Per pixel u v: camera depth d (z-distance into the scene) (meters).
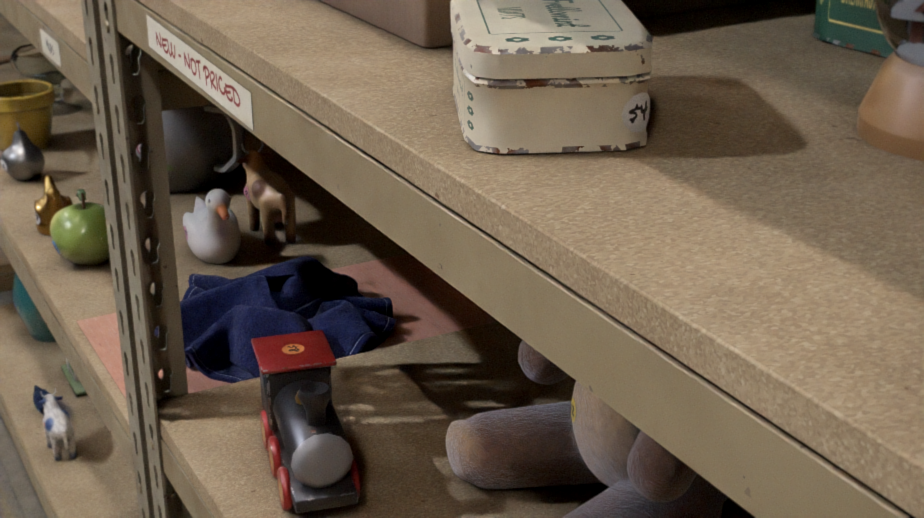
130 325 1.123
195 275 1.427
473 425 0.982
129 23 0.945
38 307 1.548
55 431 1.838
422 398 1.129
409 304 1.444
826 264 0.454
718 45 0.729
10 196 1.764
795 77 0.669
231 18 0.798
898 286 0.437
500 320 0.525
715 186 0.525
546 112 0.556
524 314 0.507
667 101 0.632
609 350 0.457
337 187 0.652
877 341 0.401
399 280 1.502
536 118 0.557
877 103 0.569
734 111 0.617
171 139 1.723
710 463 0.417
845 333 0.406
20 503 2.056
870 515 0.356
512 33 0.566
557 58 0.546
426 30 0.722
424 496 0.992
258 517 0.969
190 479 1.041
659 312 0.428
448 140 0.581
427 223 0.568
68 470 1.836
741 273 0.448
